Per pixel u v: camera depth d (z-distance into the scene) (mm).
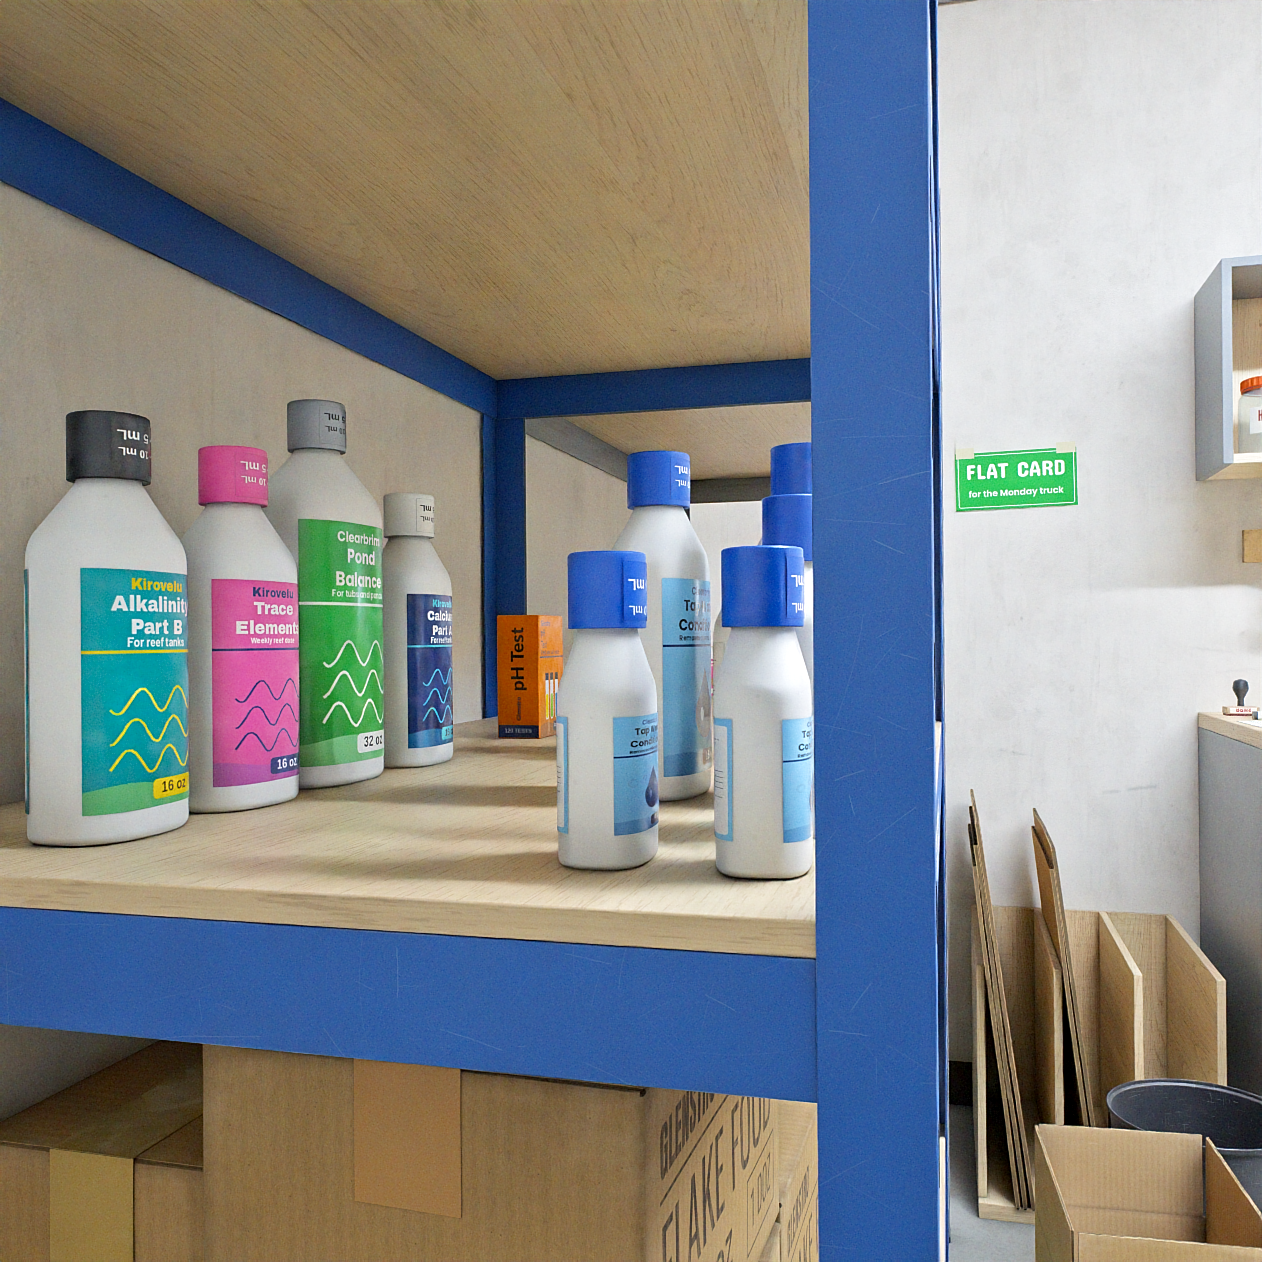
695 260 916
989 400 2612
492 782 711
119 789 502
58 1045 681
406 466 1127
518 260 912
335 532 692
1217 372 2289
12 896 437
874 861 351
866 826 352
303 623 680
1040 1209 1547
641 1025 372
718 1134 541
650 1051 372
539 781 715
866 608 352
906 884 348
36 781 497
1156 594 2520
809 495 514
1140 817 2529
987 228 2614
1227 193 2484
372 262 914
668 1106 462
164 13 551
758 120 669
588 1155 439
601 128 678
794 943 359
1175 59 2511
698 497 2182
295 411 711
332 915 401
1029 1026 2574
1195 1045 2210
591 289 990
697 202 794
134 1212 556
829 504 355
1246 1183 1656
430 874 433
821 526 355
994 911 2594
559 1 543
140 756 512
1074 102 2565
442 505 1207
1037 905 2585
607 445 1766
